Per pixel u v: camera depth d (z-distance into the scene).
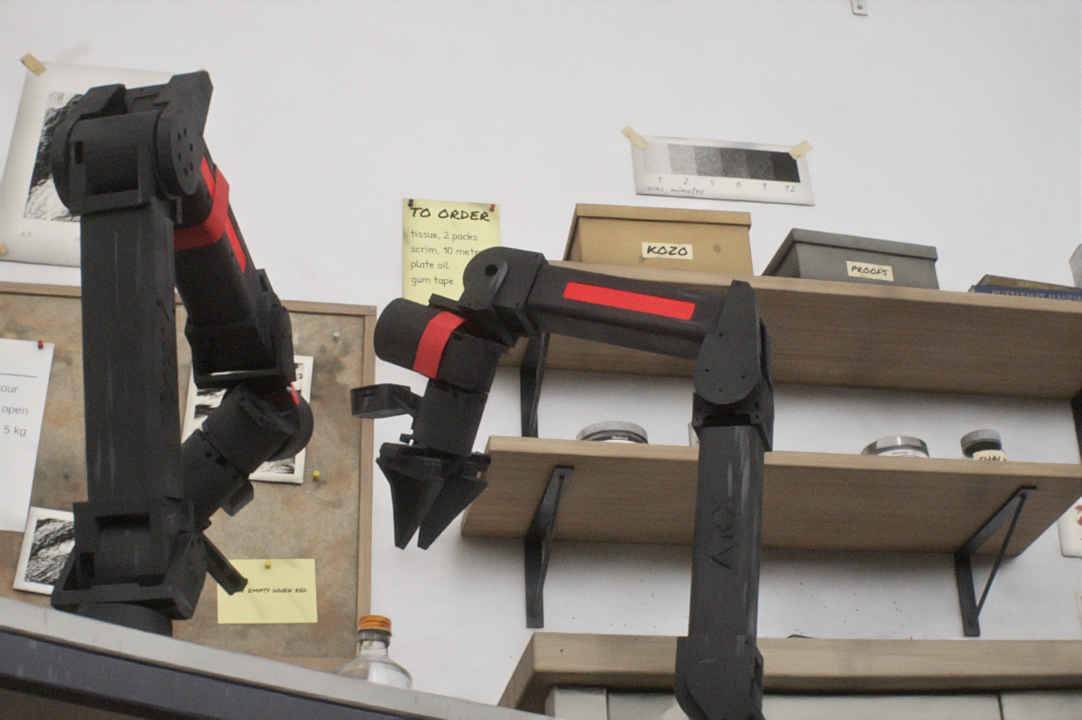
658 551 2.246
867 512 2.175
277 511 2.164
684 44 2.736
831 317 2.253
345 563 2.143
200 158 1.069
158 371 0.996
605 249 2.207
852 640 1.522
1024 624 2.283
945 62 2.829
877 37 2.829
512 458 1.998
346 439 2.236
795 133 2.678
